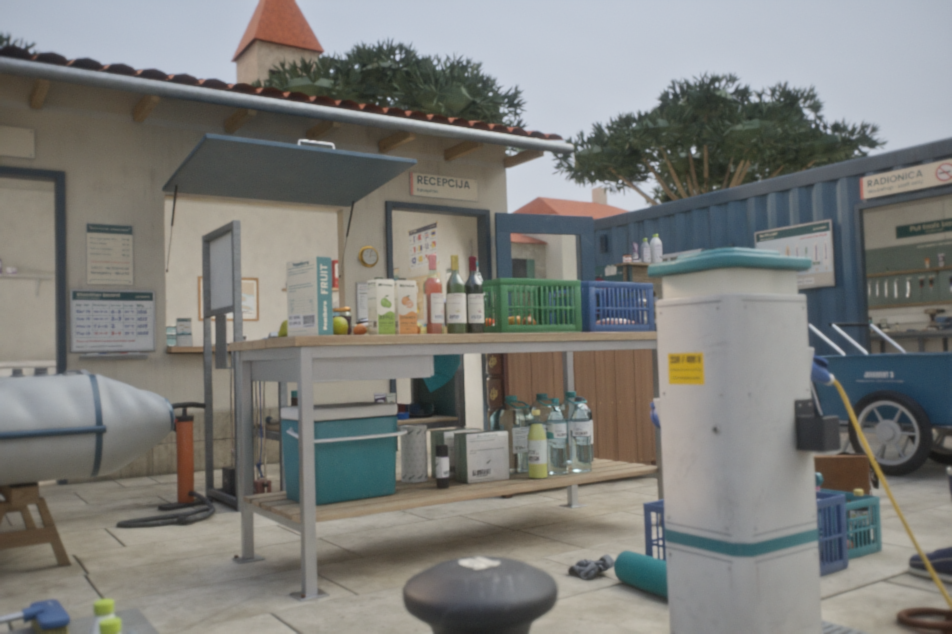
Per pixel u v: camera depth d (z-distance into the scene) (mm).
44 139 5493
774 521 1869
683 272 1958
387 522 3845
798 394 1945
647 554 2764
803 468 1939
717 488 1867
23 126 5428
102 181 5679
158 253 5859
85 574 3048
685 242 9417
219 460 5995
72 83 5053
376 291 2906
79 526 3970
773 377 1896
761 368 1874
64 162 5553
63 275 5487
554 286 3553
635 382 4912
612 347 3464
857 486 3486
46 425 2947
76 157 5596
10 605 2667
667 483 1993
